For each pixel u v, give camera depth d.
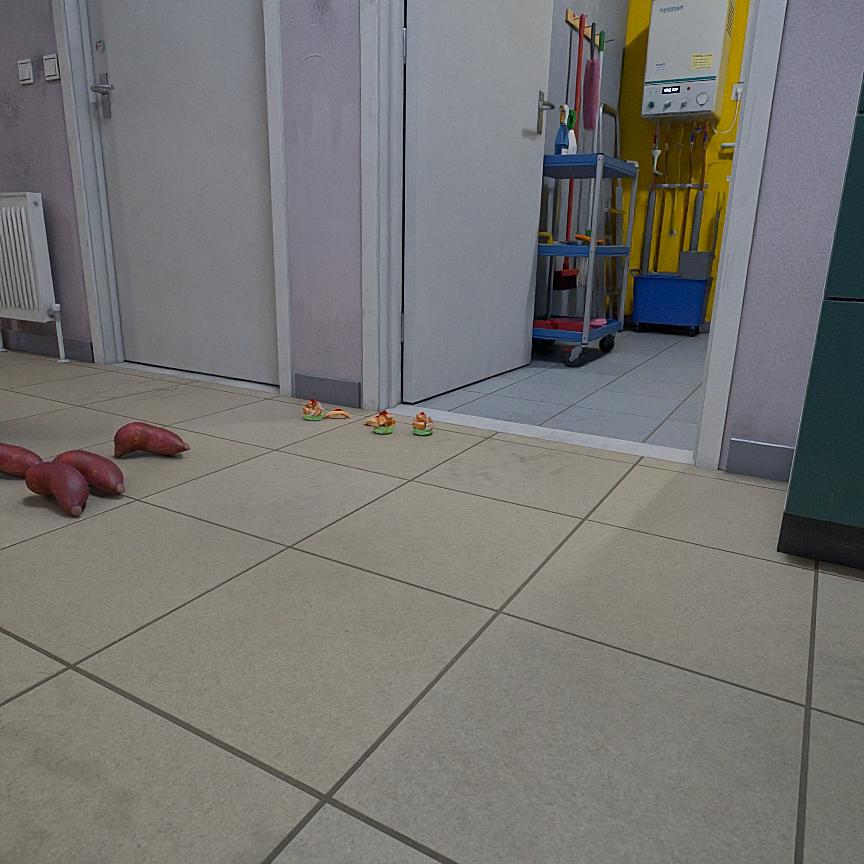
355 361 2.125
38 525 1.250
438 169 2.101
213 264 2.438
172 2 2.253
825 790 0.683
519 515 1.346
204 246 2.440
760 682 0.850
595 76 3.405
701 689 0.834
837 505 1.102
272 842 0.610
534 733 0.753
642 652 0.906
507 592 1.052
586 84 3.437
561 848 0.611
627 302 4.404
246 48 2.149
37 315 2.757
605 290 4.011
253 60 2.146
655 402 2.327
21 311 2.807
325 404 2.192
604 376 2.754
